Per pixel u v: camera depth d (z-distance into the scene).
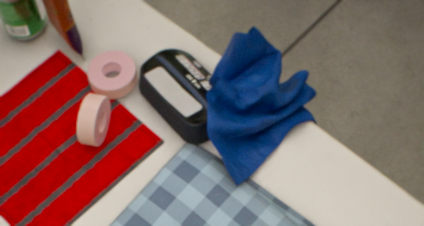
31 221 1.132
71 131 1.185
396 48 2.091
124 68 1.194
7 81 1.229
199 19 2.161
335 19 2.137
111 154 1.166
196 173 1.139
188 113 1.127
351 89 2.049
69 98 1.208
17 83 1.225
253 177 1.141
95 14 1.268
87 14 1.269
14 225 1.132
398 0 2.152
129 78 1.186
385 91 2.042
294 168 1.142
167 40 1.240
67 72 1.227
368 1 2.155
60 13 1.127
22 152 1.177
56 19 1.145
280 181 1.136
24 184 1.156
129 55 1.233
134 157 1.162
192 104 1.138
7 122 1.198
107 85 1.183
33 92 1.216
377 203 1.114
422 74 2.056
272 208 1.111
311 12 2.150
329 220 1.109
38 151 1.175
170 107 1.137
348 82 2.058
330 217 1.110
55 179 1.156
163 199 1.127
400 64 2.071
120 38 1.247
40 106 1.205
